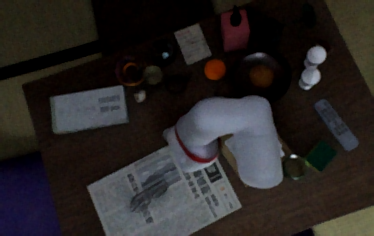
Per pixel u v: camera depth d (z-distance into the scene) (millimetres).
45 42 1658
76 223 1154
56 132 1183
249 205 1135
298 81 1212
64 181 1185
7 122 1587
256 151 683
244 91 1200
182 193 1148
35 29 1674
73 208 1165
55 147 1211
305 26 1252
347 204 1120
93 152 1200
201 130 690
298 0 1274
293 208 1126
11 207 1458
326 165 1125
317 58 1136
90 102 1185
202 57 1238
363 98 1187
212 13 1604
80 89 1250
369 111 1177
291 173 1141
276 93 1186
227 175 1158
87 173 1186
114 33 1589
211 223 1130
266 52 1202
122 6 1613
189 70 1243
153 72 1222
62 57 1639
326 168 1146
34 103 1248
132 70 1255
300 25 1254
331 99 1192
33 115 1239
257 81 1195
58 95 1250
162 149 1183
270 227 1118
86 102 1186
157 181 1161
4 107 1602
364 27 1587
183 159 881
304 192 1134
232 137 1170
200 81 1232
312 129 1175
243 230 1120
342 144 1147
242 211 1132
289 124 1182
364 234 1410
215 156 792
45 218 1443
